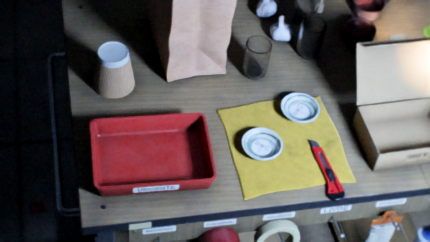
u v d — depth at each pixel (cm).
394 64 180.1
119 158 171.6
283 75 194.2
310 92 191.1
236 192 168.8
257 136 178.6
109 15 203.1
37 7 334.7
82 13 202.6
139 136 176.4
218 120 182.2
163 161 172.2
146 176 169.0
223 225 173.0
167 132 177.8
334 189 170.6
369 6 214.7
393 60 179.8
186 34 178.8
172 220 163.6
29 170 276.7
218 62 190.0
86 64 190.4
